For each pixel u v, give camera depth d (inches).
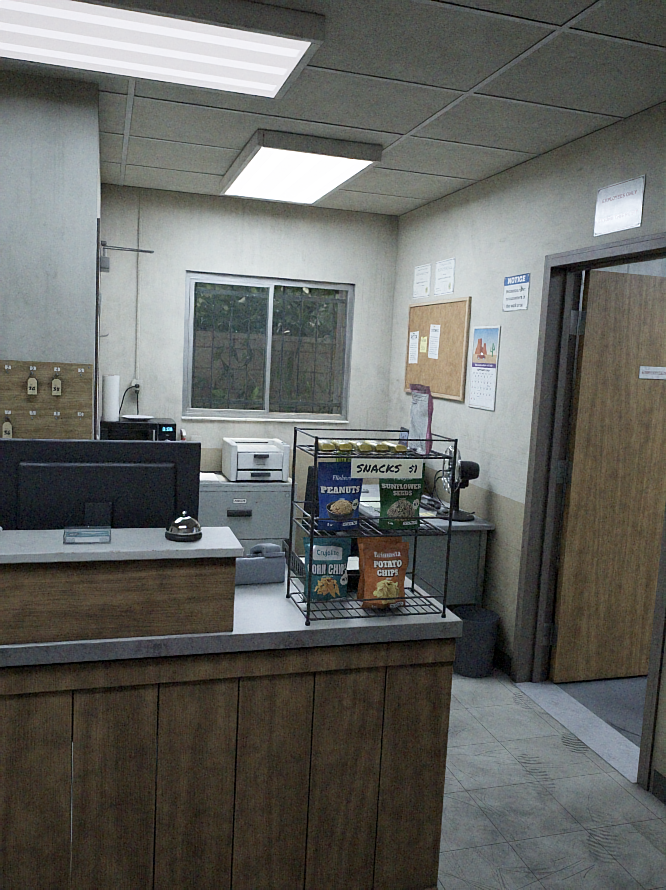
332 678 71.88
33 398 120.13
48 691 64.06
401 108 121.93
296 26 88.78
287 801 72.14
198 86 108.05
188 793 69.17
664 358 147.17
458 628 73.76
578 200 132.72
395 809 75.66
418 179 169.39
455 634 73.75
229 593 67.18
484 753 121.88
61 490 72.14
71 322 120.93
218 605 67.03
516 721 133.36
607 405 144.77
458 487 160.88
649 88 107.77
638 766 115.03
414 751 75.46
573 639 149.29
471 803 107.88
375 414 219.57
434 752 76.14
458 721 132.25
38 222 117.73
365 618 72.98
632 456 147.88
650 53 95.89
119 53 97.28
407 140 139.69
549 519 145.85
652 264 166.75
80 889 67.38
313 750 72.25
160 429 185.82
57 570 62.69
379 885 76.23
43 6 84.65
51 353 120.65
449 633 73.54
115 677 65.43
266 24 87.79
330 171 153.99
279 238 205.24
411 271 204.74
